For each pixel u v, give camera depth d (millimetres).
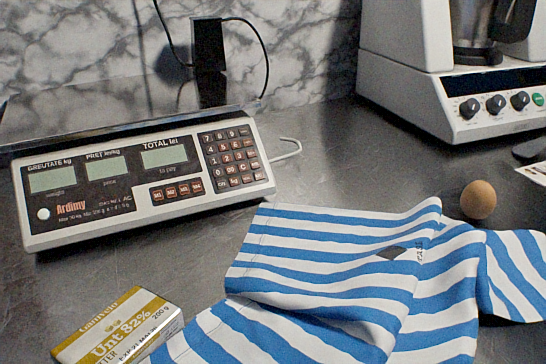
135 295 388
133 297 386
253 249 501
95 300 433
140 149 545
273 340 373
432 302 412
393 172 668
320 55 931
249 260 478
